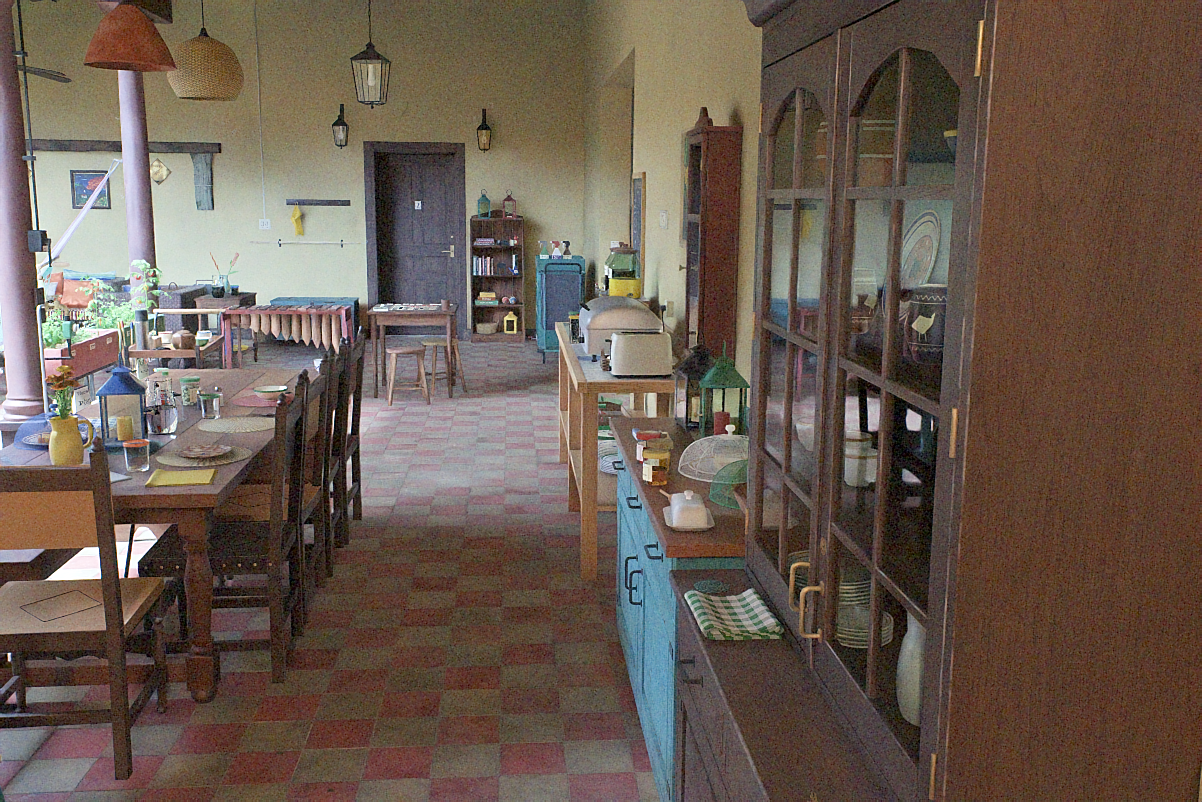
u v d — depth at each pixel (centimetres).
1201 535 138.6
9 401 645.7
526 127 1316.6
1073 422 134.8
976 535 136.3
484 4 1289.7
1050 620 139.0
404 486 668.2
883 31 163.2
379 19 1283.7
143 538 564.2
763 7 230.4
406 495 648.3
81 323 1232.3
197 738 358.5
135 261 847.0
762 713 189.4
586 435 494.4
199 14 1268.3
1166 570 139.0
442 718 372.9
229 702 383.8
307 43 1282.2
